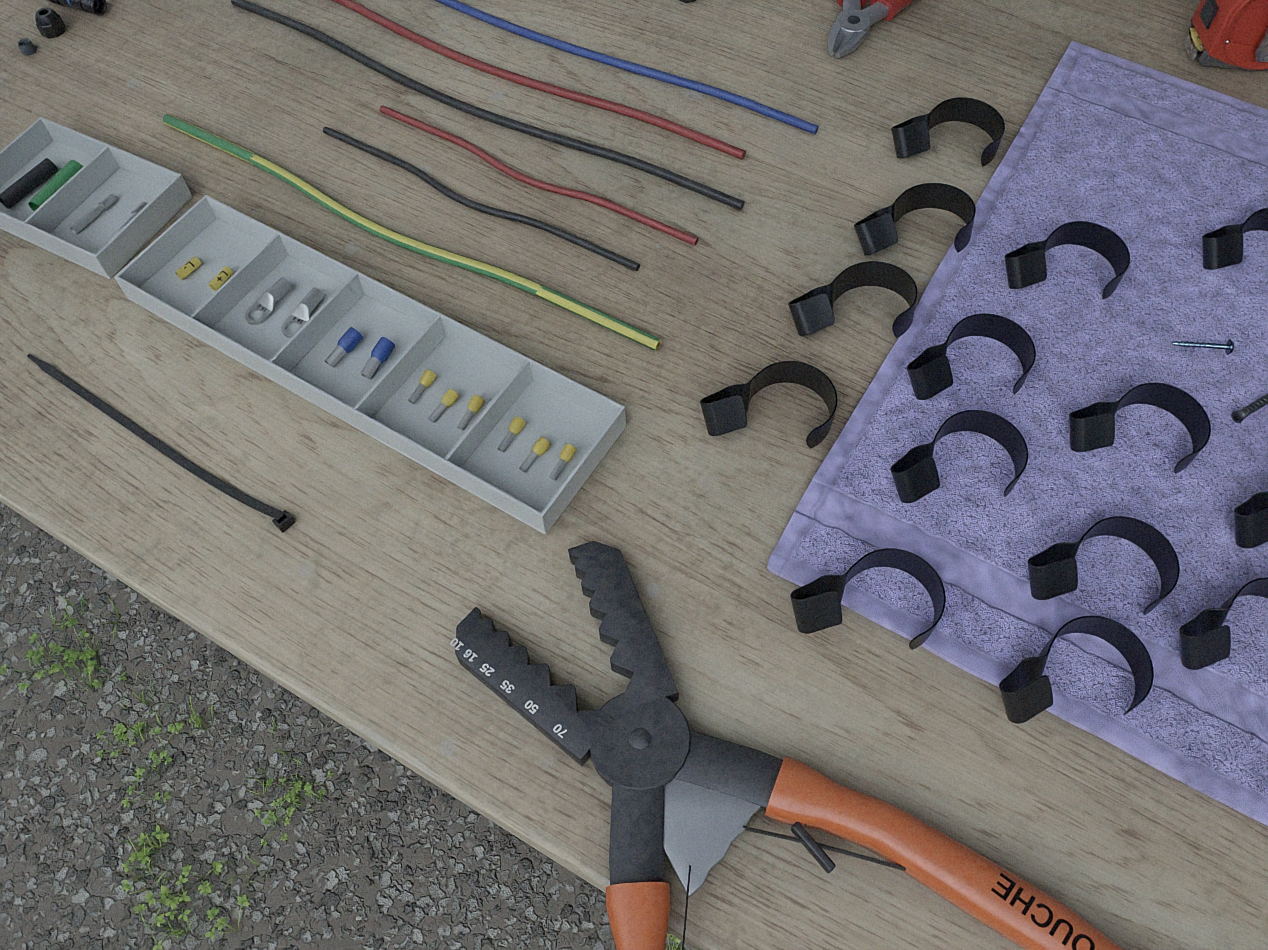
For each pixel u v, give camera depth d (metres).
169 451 0.561
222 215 0.639
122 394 0.583
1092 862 0.448
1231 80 0.705
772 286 0.615
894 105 0.695
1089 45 0.725
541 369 0.565
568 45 0.722
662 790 0.455
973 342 0.587
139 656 1.351
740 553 0.527
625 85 0.708
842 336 0.596
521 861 1.215
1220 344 0.578
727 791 0.454
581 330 0.601
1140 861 0.448
